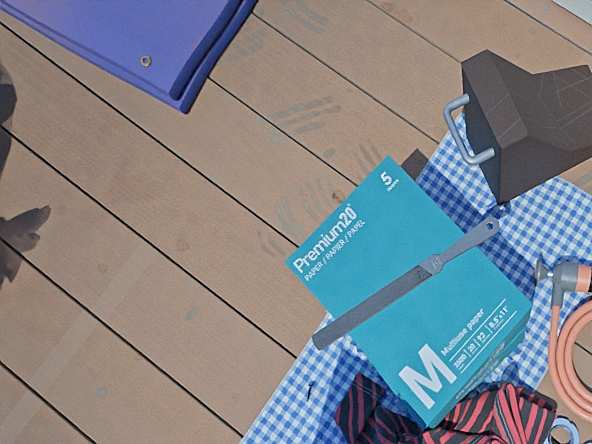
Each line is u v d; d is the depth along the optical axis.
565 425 0.762
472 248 0.697
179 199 0.862
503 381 0.785
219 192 0.862
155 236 0.851
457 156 0.859
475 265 0.693
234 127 0.884
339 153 0.868
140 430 0.791
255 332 0.814
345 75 0.896
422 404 0.660
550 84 0.817
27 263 0.850
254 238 0.845
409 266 0.696
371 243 0.704
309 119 0.882
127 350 0.816
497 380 0.785
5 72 0.918
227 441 0.784
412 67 0.894
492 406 0.743
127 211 0.861
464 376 0.664
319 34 0.912
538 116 0.748
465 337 0.674
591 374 0.783
